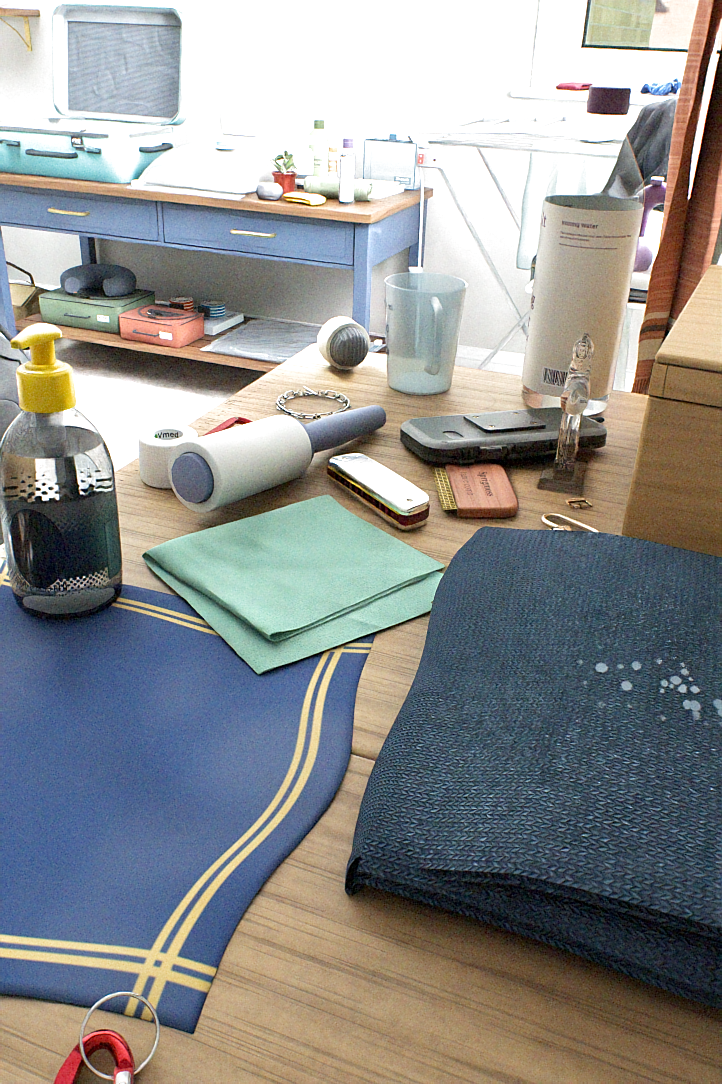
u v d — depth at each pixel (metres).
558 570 0.519
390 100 3.244
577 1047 0.324
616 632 0.462
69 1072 0.303
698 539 0.628
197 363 3.768
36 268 4.089
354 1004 0.335
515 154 3.173
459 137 2.825
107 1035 0.313
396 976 0.346
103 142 3.066
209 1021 0.327
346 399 0.864
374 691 0.494
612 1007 0.338
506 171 3.208
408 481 0.677
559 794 0.366
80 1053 0.306
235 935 0.359
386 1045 0.322
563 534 0.569
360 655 0.521
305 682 0.498
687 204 0.990
